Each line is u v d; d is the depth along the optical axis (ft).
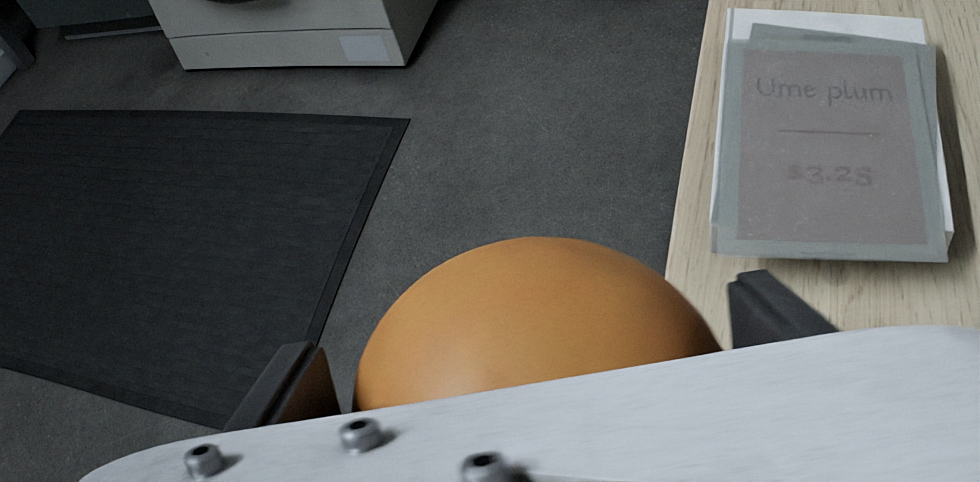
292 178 4.502
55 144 4.645
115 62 5.168
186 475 0.184
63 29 5.278
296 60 4.964
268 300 4.022
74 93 4.977
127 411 3.579
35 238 4.158
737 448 0.190
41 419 3.473
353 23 4.693
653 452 0.190
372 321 4.008
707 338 0.464
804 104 1.466
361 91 4.949
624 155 4.698
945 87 1.657
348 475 0.184
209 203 4.378
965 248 1.428
